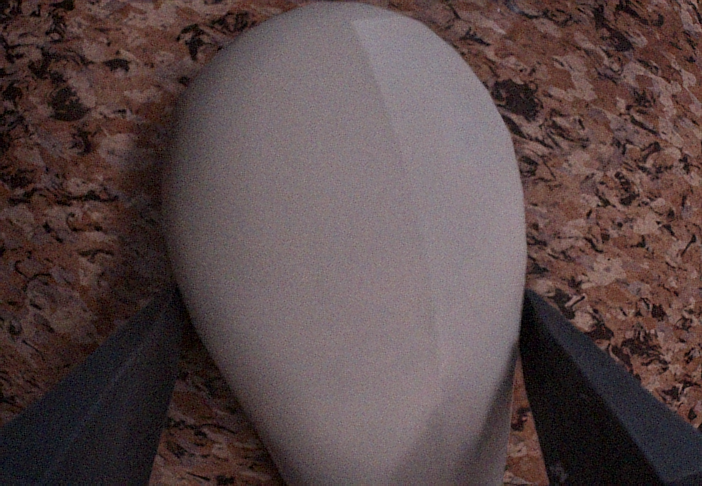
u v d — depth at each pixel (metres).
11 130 0.142
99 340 0.150
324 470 0.094
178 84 0.144
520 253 0.094
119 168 0.145
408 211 0.077
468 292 0.083
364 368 0.082
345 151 0.076
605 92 0.153
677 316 0.162
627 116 0.154
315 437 0.090
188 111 0.090
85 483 0.069
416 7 0.146
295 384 0.085
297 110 0.078
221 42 0.144
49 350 0.149
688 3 0.152
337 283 0.077
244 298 0.082
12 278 0.146
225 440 0.155
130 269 0.148
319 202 0.076
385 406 0.085
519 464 0.163
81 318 0.149
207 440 0.155
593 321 0.159
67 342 0.149
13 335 0.148
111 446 0.078
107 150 0.145
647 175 0.156
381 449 0.089
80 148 0.144
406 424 0.087
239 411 0.155
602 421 0.077
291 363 0.083
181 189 0.087
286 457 0.099
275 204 0.077
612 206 0.156
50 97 0.142
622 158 0.155
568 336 0.093
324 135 0.076
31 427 0.067
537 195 0.154
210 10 0.143
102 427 0.075
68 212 0.146
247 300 0.082
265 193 0.077
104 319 0.149
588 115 0.153
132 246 0.148
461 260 0.081
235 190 0.079
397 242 0.077
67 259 0.147
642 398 0.076
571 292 0.158
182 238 0.088
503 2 0.148
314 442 0.091
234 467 0.156
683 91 0.154
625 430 0.070
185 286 0.093
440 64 0.086
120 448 0.081
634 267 0.159
